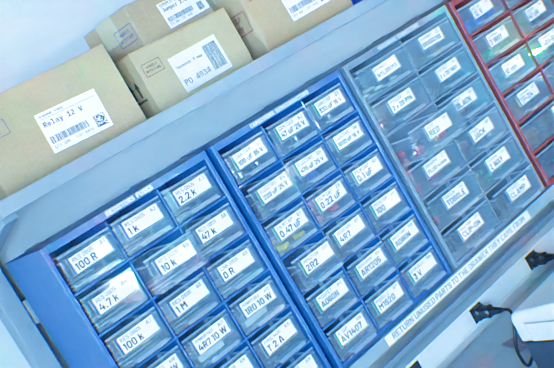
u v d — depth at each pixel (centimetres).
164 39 142.5
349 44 191.7
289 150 155.0
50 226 148.8
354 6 159.2
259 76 177.5
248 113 174.3
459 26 180.0
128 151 159.1
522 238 193.5
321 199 152.4
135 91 142.1
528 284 205.4
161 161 162.2
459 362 185.2
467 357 185.5
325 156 156.9
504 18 190.4
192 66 144.2
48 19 156.2
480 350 185.3
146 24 142.3
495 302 179.9
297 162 151.3
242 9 151.8
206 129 168.6
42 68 153.8
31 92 128.5
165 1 145.8
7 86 149.9
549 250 191.4
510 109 188.1
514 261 186.3
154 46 141.3
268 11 153.9
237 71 143.1
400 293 157.3
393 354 181.0
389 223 159.9
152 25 143.0
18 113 127.0
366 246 160.9
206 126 168.7
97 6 161.8
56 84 130.6
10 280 143.6
